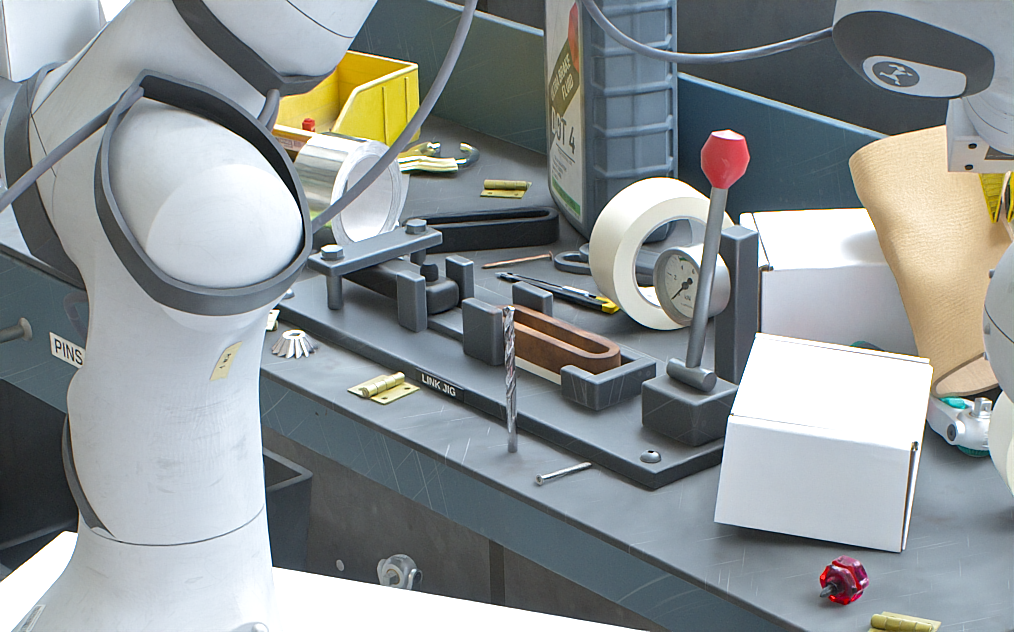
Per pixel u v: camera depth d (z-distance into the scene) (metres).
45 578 1.903
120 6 2.977
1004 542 1.978
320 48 1.544
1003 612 1.886
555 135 2.560
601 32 2.422
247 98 1.596
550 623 1.824
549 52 2.541
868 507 1.956
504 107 2.780
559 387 2.210
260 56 1.544
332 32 1.541
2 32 2.992
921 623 1.855
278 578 1.892
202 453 1.600
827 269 2.243
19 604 1.870
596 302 2.383
